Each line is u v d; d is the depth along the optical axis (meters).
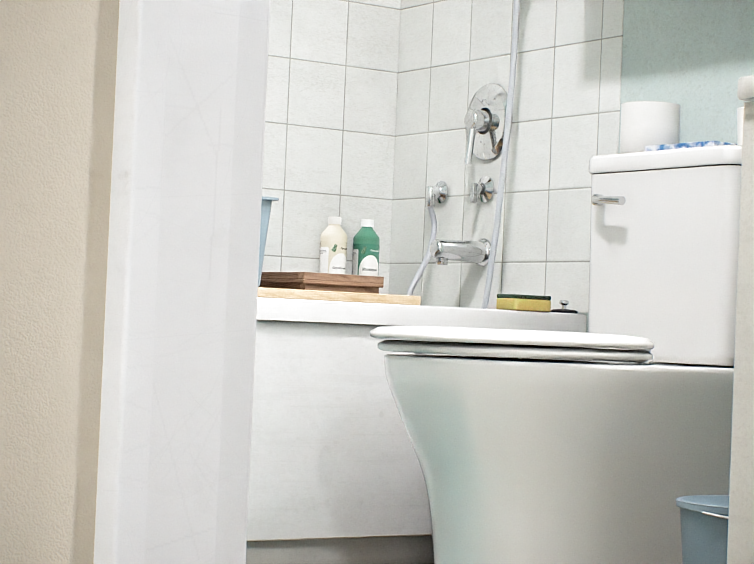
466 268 4.084
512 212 3.954
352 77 4.283
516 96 3.962
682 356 3.218
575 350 2.946
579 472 3.007
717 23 3.459
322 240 4.189
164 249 0.640
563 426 2.963
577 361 3.249
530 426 2.942
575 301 3.761
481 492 2.979
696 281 3.192
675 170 3.247
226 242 0.658
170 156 0.641
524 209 3.919
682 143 3.272
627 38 3.673
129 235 0.633
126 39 0.641
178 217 0.644
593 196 3.394
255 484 3.289
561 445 2.973
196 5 0.648
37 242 0.631
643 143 3.379
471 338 2.892
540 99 3.892
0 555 0.623
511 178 3.963
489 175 4.030
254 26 0.667
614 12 3.704
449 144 4.163
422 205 4.241
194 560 0.650
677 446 3.108
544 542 2.997
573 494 3.011
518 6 3.853
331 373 3.378
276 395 3.313
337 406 3.385
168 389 0.642
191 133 0.647
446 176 4.166
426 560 3.531
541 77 3.893
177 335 0.644
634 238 3.332
